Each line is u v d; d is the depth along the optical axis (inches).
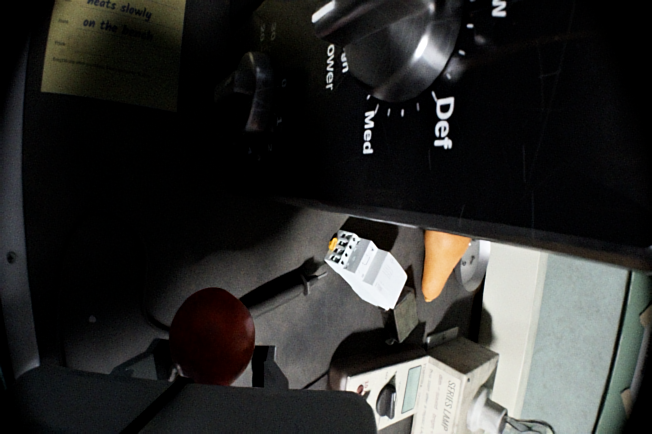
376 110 4.21
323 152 5.31
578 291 19.21
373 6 2.98
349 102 4.69
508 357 21.50
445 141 3.36
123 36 8.15
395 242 16.70
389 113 4.04
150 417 4.83
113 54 8.07
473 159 3.12
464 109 3.16
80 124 7.86
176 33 9.03
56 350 8.11
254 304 11.41
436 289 17.66
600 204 2.19
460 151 3.23
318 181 5.47
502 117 2.83
